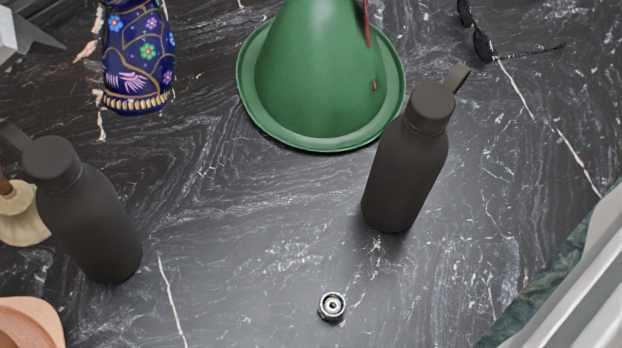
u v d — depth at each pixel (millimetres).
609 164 850
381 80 846
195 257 752
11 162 793
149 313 718
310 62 783
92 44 884
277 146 829
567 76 913
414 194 679
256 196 794
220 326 717
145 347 701
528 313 1703
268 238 769
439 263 769
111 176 793
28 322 653
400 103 859
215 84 867
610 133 873
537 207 813
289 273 751
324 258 762
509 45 932
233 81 871
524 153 849
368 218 771
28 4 858
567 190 827
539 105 886
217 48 895
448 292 753
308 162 821
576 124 876
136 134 823
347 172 818
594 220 793
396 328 729
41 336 645
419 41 925
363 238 777
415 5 956
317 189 804
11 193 698
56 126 821
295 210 789
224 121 841
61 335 642
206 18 918
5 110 826
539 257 781
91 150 808
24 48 466
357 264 762
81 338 701
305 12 774
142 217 771
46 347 638
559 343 62
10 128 542
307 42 777
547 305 92
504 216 804
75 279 731
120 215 633
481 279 763
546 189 826
